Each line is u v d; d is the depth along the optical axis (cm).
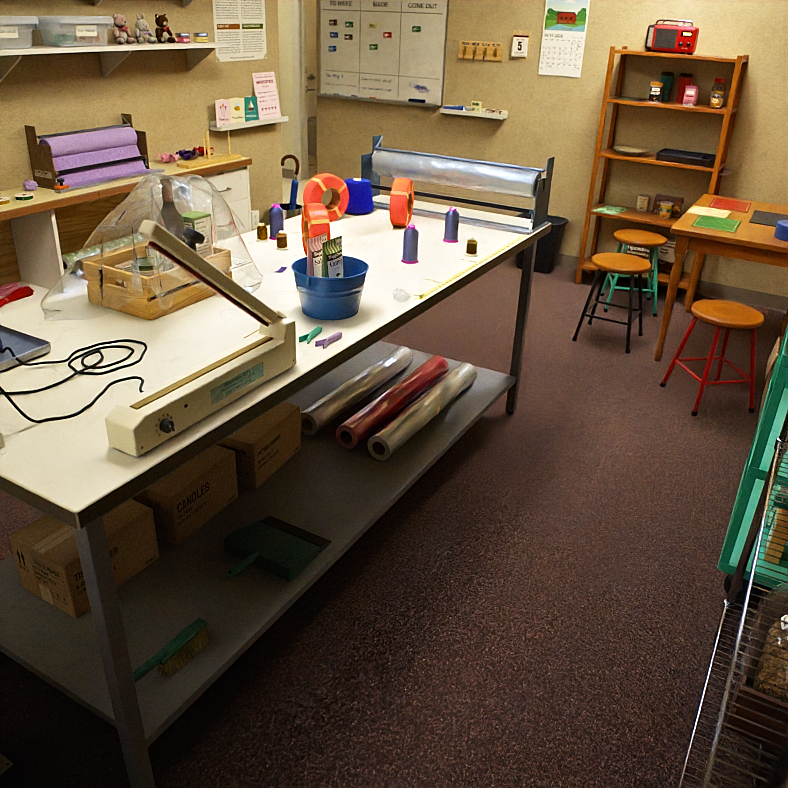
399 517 272.7
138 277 193.2
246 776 177.4
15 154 329.5
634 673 210.4
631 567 251.9
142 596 203.0
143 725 166.1
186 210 393.4
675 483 299.1
